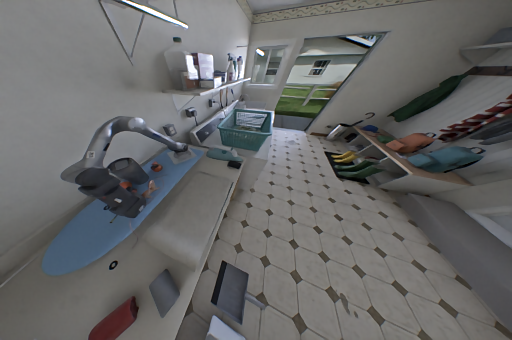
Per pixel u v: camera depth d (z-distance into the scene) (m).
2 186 0.330
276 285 0.817
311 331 0.673
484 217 1.005
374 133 1.915
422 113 1.590
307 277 0.847
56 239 0.399
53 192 0.426
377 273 0.860
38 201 0.400
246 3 1.323
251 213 1.226
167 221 0.468
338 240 1.027
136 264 0.394
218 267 0.894
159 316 0.310
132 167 0.484
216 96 1.422
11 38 0.277
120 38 0.448
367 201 1.324
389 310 0.729
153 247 0.431
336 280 0.834
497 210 0.949
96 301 0.331
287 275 0.856
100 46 0.411
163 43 0.611
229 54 0.952
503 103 1.006
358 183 1.530
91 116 0.451
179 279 0.364
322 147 2.233
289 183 1.541
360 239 1.031
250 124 1.261
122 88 0.513
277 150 2.165
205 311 0.732
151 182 0.521
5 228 0.357
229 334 0.615
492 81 1.161
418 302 0.753
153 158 0.793
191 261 0.358
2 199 0.336
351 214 1.208
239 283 0.825
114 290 0.347
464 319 0.700
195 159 0.745
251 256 0.945
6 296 0.340
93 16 0.375
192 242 0.409
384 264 0.899
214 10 0.881
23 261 0.402
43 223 0.429
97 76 0.429
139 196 0.436
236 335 0.636
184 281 0.361
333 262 0.911
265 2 1.401
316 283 0.823
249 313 0.725
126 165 0.485
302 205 1.292
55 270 0.337
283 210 1.249
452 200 1.149
